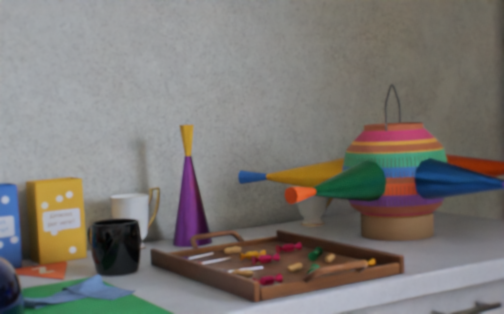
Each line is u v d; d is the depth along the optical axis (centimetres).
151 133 188.8
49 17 175.5
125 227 149.3
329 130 215.5
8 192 161.2
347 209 219.6
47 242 165.6
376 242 171.7
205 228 179.3
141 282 143.6
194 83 194.1
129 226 149.8
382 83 224.3
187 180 178.8
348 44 217.7
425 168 166.1
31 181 169.9
